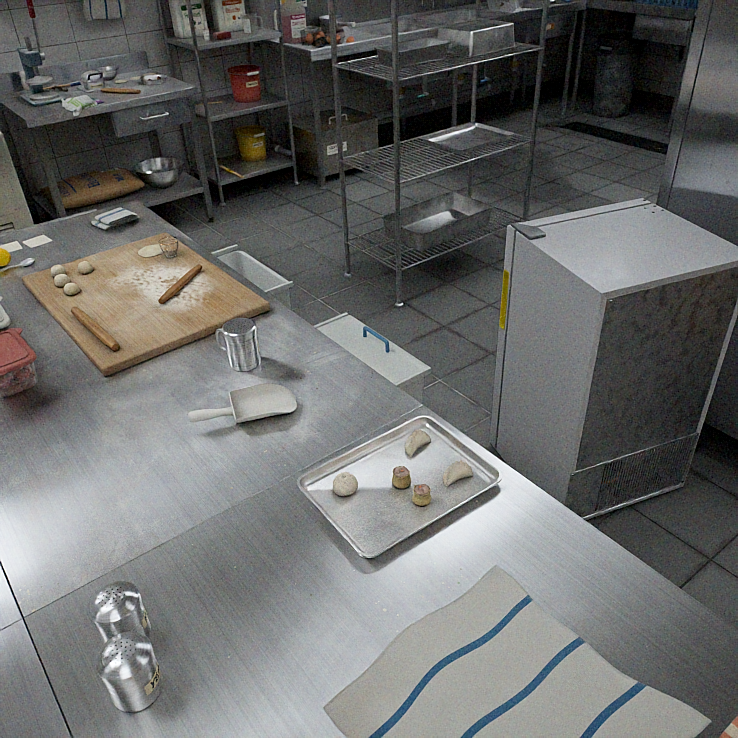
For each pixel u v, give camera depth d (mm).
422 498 1174
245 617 1020
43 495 1244
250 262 2367
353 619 1011
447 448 1302
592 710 887
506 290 2118
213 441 1348
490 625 994
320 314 3306
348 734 873
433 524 1154
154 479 1267
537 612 1007
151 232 2189
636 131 5454
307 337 1647
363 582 1064
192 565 1102
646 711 883
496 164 4944
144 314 1713
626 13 5353
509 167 4884
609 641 967
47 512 1209
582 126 5622
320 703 909
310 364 1553
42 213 4175
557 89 6610
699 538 2118
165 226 2224
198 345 1635
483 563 1085
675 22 5015
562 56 6473
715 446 2452
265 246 3955
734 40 1822
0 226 3540
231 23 4231
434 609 1020
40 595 1066
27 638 1005
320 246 3928
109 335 1595
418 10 5238
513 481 1230
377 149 3373
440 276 3579
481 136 3455
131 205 2385
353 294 3455
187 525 1172
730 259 1775
